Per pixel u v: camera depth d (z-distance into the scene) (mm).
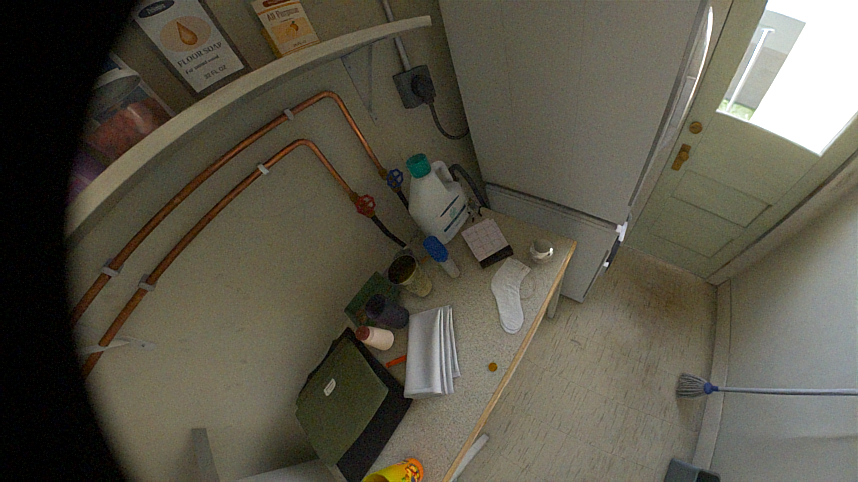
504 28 363
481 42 409
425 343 467
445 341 478
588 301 1452
